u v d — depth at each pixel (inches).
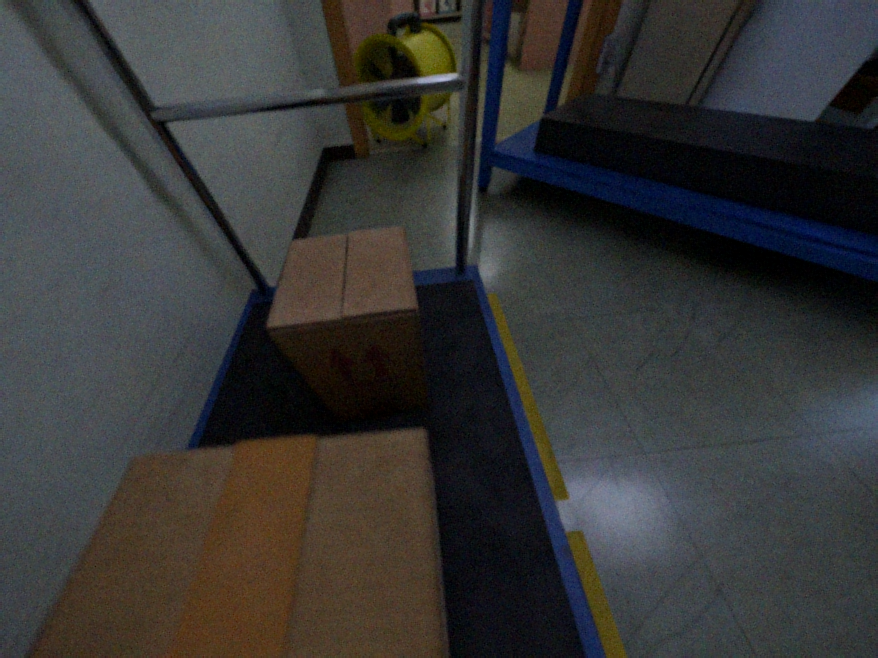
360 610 5.02
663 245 33.35
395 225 39.92
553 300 29.17
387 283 10.45
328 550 5.59
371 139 61.77
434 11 183.57
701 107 33.75
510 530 12.38
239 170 25.52
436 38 52.53
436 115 68.97
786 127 28.68
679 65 38.40
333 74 46.11
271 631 4.90
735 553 16.24
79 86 13.27
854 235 23.74
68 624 5.17
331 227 40.73
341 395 13.53
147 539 5.90
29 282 10.82
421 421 15.65
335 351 10.77
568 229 36.57
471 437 14.93
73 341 11.99
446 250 35.57
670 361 24.00
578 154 34.96
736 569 15.82
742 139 27.67
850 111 40.21
